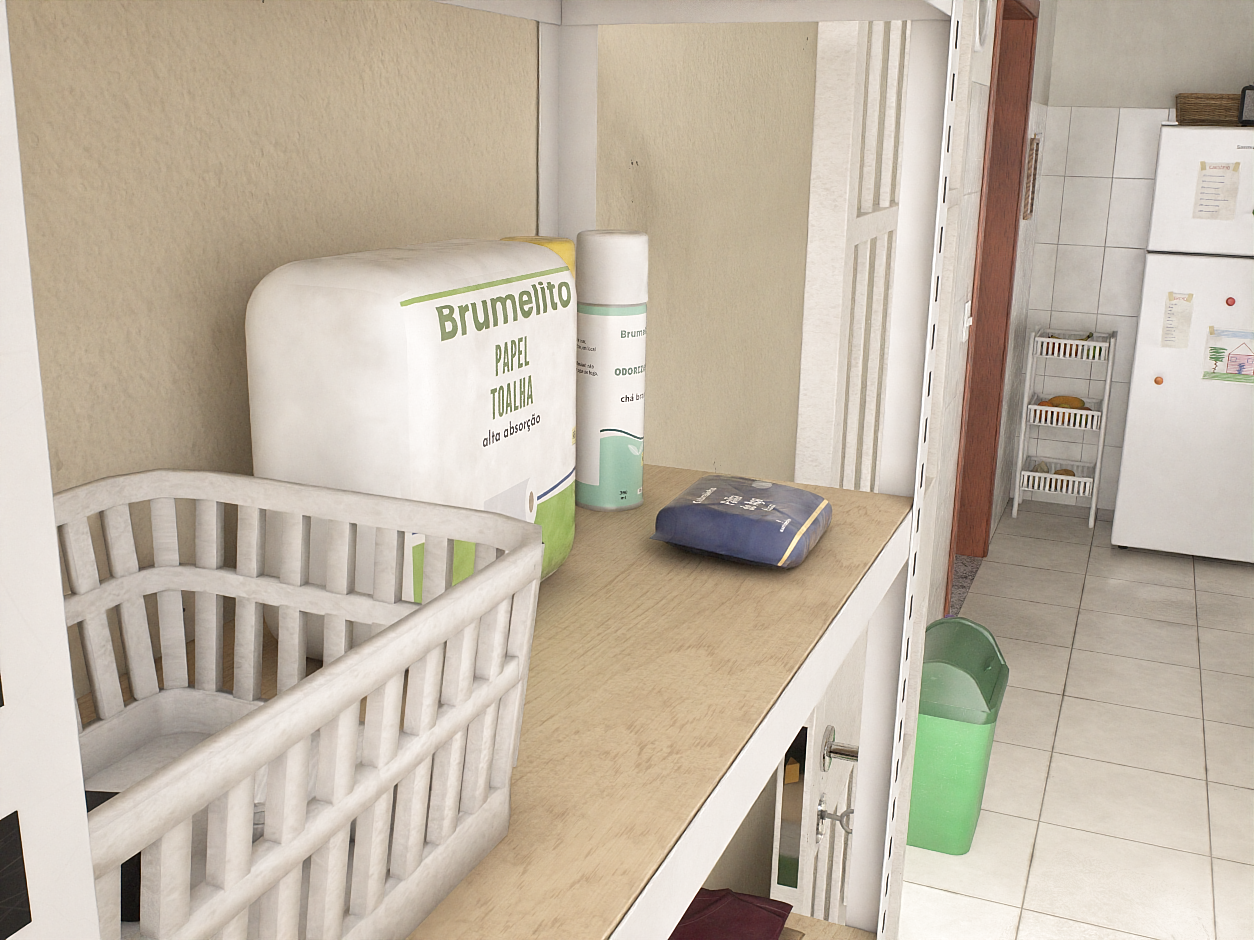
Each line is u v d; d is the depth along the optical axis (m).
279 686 0.583
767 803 2.117
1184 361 4.868
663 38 1.297
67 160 0.609
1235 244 4.703
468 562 0.686
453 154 0.941
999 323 4.836
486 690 0.478
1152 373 4.925
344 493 0.560
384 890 0.446
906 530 0.992
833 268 1.102
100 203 0.632
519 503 0.736
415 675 0.429
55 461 0.624
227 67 0.705
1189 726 3.631
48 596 0.195
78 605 0.554
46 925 0.202
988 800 3.208
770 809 2.143
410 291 0.620
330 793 0.388
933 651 2.924
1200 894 2.812
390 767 0.419
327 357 0.618
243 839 0.346
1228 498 4.919
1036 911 2.744
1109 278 5.542
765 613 0.780
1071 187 5.517
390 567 0.552
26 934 0.198
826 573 0.853
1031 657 4.103
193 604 0.732
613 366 0.954
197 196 0.695
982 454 4.978
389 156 0.864
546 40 1.049
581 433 0.978
